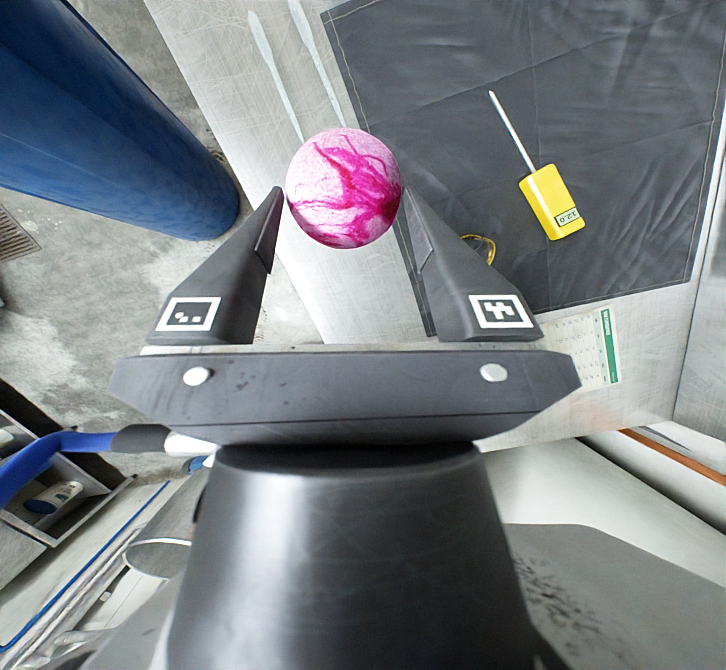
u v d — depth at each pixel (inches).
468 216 10.94
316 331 50.08
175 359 2.07
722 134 9.58
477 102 9.23
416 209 3.90
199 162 28.79
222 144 9.93
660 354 13.93
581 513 14.70
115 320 49.58
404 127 9.59
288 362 2.04
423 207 3.90
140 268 44.91
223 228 39.84
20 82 13.71
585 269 11.88
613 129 9.54
